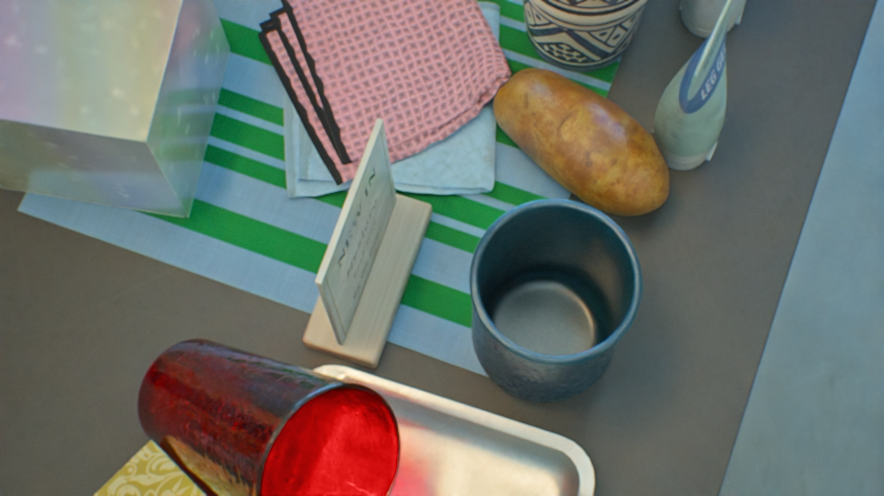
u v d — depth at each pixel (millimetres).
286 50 824
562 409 767
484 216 801
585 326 770
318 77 815
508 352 674
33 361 781
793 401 1582
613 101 822
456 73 811
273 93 827
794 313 1613
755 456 1563
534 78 780
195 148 795
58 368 780
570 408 767
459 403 769
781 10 838
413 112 807
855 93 1694
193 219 804
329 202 806
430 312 784
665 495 752
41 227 805
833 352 1598
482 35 814
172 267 796
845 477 1555
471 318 783
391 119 806
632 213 769
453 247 796
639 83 826
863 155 1670
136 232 802
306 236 800
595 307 770
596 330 768
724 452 758
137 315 788
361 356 765
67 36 725
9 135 732
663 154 799
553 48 804
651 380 771
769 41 832
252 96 827
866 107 1688
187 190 793
